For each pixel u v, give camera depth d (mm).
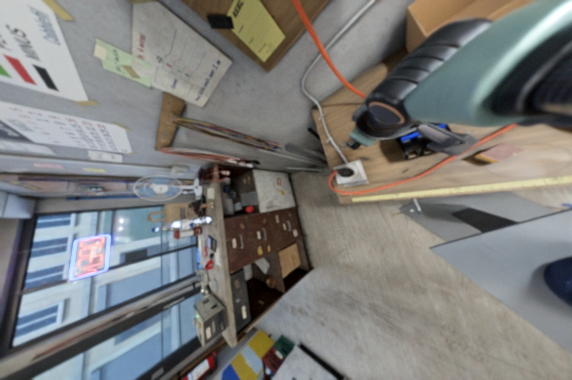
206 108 462
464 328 767
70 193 1295
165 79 345
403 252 951
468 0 256
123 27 245
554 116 51
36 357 1120
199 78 354
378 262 1051
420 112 71
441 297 827
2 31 231
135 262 1721
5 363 1055
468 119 56
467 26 60
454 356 790
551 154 211
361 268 1132
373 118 121
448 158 273
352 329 1173
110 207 1679
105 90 356
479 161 256
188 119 466
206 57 308
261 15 242
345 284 1219
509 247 269
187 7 231
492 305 707
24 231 1299
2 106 364
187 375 1550
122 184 1199
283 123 606
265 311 938
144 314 1590
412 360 911
